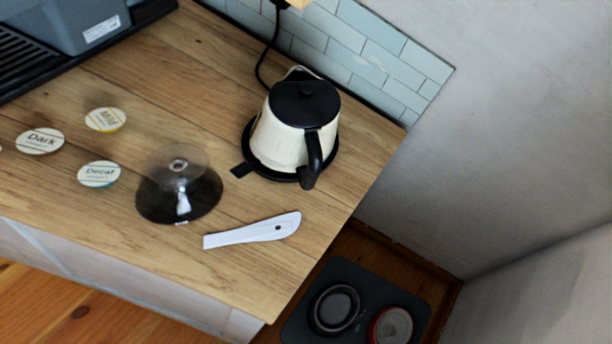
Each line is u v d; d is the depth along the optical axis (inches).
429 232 65.38
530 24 31.53
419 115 44.16
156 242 33.58
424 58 37.71
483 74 37.01
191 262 33.85
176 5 40.75
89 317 56.95
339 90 44.79
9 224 37.57
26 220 31.73
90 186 32.71
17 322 54.95
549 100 36.43
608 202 43.85
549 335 44.04
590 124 36.75
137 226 33.57
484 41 34.28
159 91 37.93
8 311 55.07
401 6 34.80
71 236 32.13
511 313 53.45
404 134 45.84
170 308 52.92
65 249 42.12
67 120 34.79
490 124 41.62
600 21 29.35
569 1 29.10
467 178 50.41
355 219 71.37
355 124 43.90
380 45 38.63
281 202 37.92
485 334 56.32
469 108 41.01
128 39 38.81
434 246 68.54
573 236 51.14
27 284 56.36
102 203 33.42
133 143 35.64
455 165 49.29
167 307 53.01
